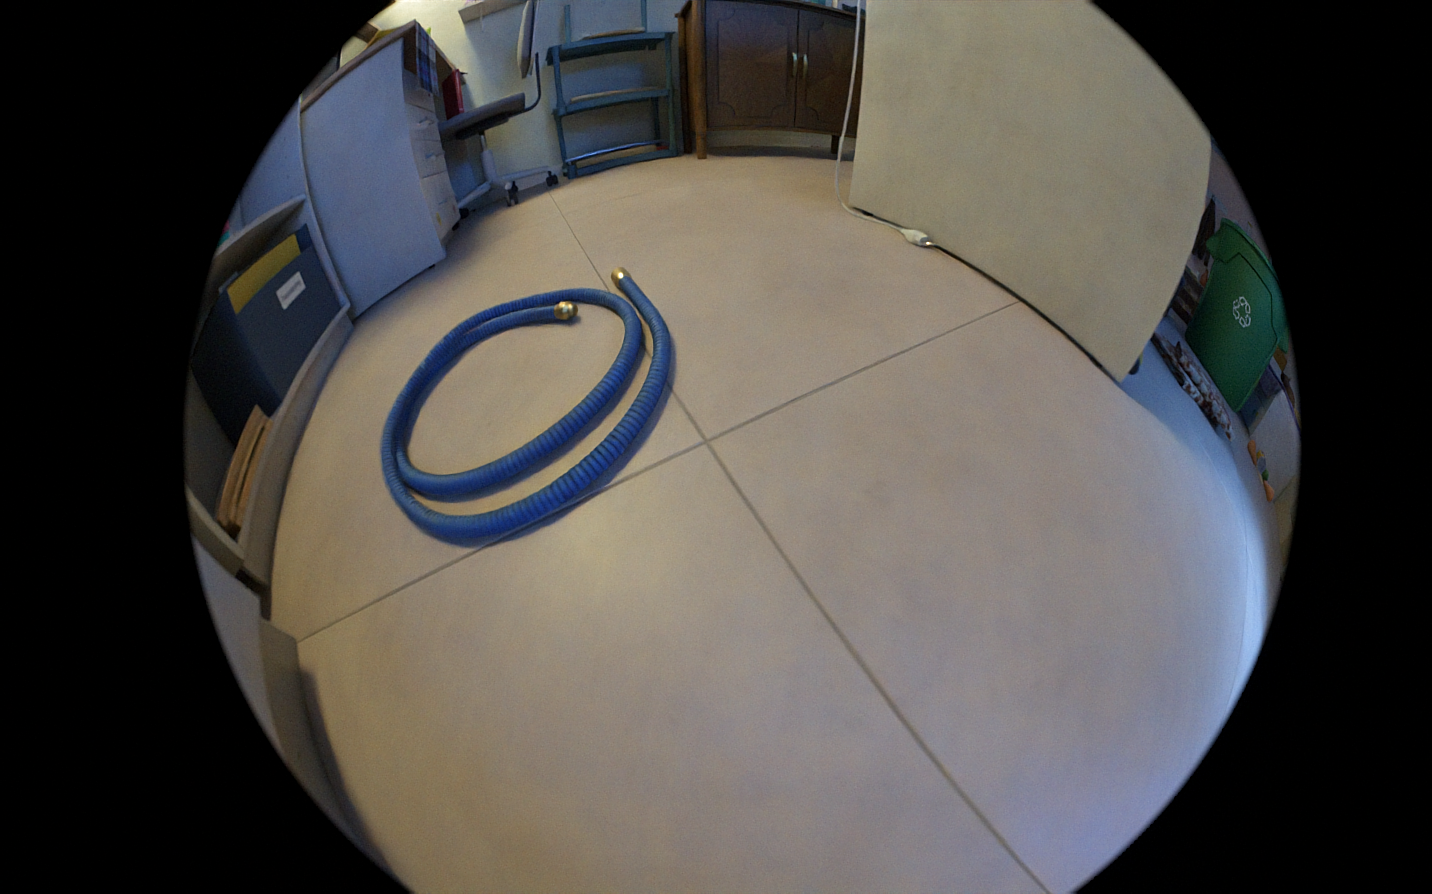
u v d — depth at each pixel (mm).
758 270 387
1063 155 201
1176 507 168
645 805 97
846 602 165
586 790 98
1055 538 175
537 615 155
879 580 171
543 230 579
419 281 525
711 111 973
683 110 1134
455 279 472
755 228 491
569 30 591
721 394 256
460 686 120
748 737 123
